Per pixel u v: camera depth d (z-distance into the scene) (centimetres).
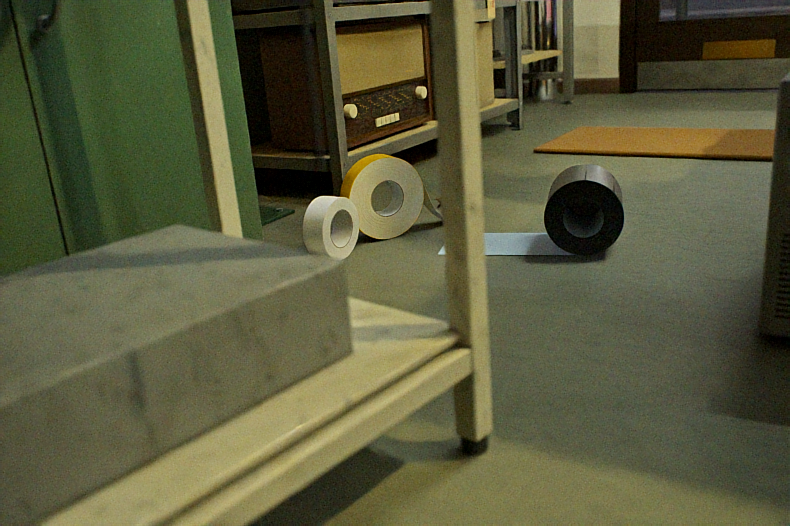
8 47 95.2
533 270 138.1
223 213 101.3
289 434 61.6
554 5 358.3
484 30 265.8
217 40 125.0
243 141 132.8
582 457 80.8
